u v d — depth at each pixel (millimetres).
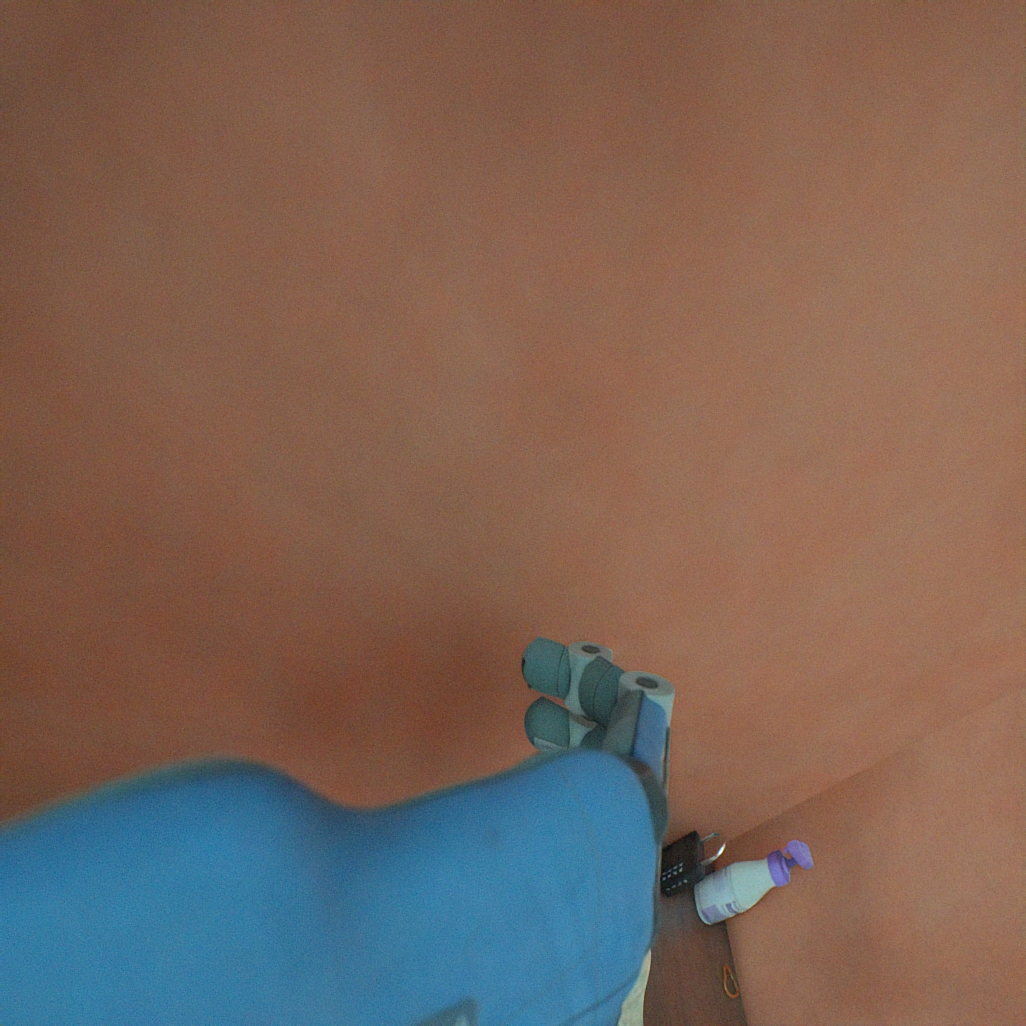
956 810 592
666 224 218
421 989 111
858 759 644
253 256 206
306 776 474
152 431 246
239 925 84
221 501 274
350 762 469
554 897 131
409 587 335
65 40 170
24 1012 72
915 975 587
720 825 732
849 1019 623
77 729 383
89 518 272
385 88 181
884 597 421
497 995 129
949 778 603
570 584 356
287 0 167
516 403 261
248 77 176
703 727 526
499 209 206
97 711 373
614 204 211
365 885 103
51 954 74
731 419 286
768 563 372
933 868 596
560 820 135
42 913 75
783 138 206
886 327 265
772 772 631
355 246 208
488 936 120
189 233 200
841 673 494
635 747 181
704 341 254
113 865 79
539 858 128
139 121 181
